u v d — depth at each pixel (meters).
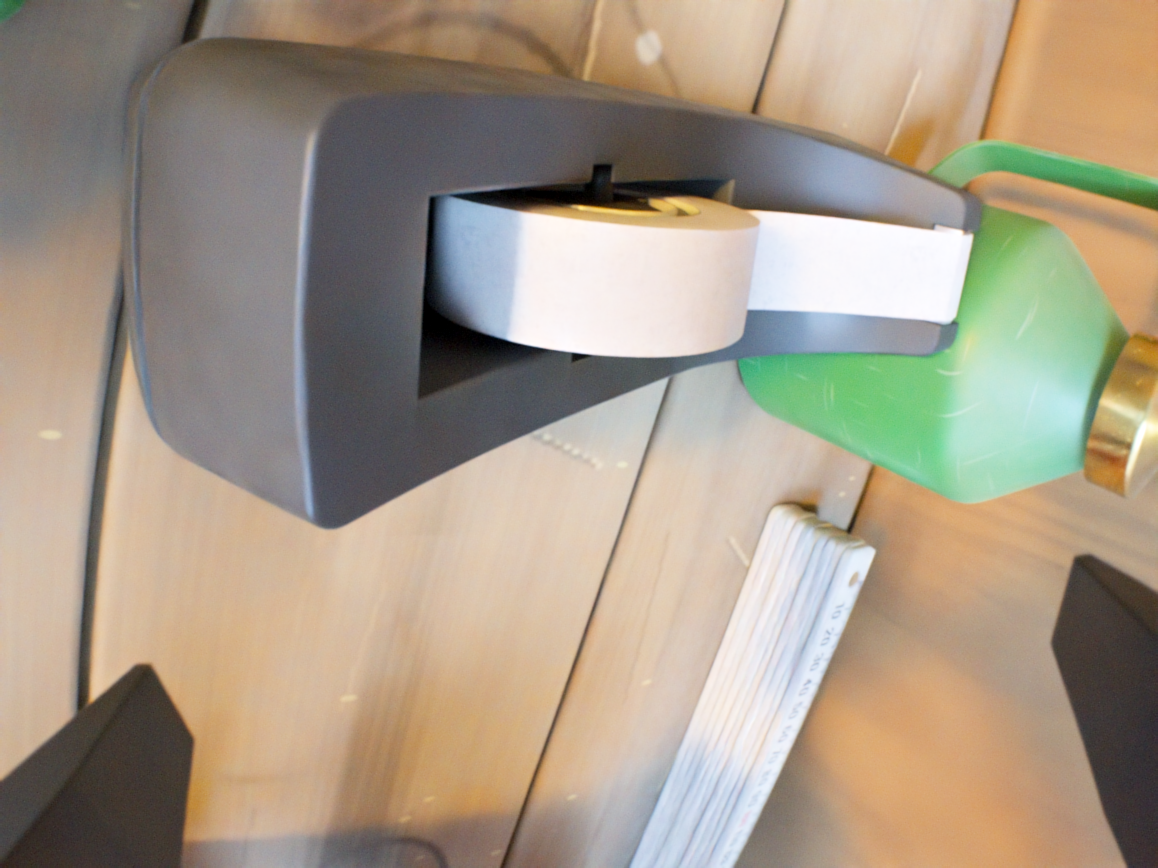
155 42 0.122
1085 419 0.179
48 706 0.149
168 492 0.152
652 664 0.276
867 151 0.178
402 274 0.100
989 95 0.289
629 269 0.121
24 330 0.125
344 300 0.092
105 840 0.054
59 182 0.121
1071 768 0.251
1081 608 0.062
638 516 0.242
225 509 0.161
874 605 0.315
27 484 0.134
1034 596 0.269
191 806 0.179
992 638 0.279
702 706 0.302
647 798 0.311
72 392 0.134
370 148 0.089
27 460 0.133
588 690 0.259
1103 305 0.184
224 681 0.174
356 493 0.104
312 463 0.094
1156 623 0.052
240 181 0.090
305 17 0.136
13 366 0.126
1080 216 0.262
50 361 0.130
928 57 0.255
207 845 0.186
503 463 0.203
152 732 0.065
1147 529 0.241
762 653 0.285
